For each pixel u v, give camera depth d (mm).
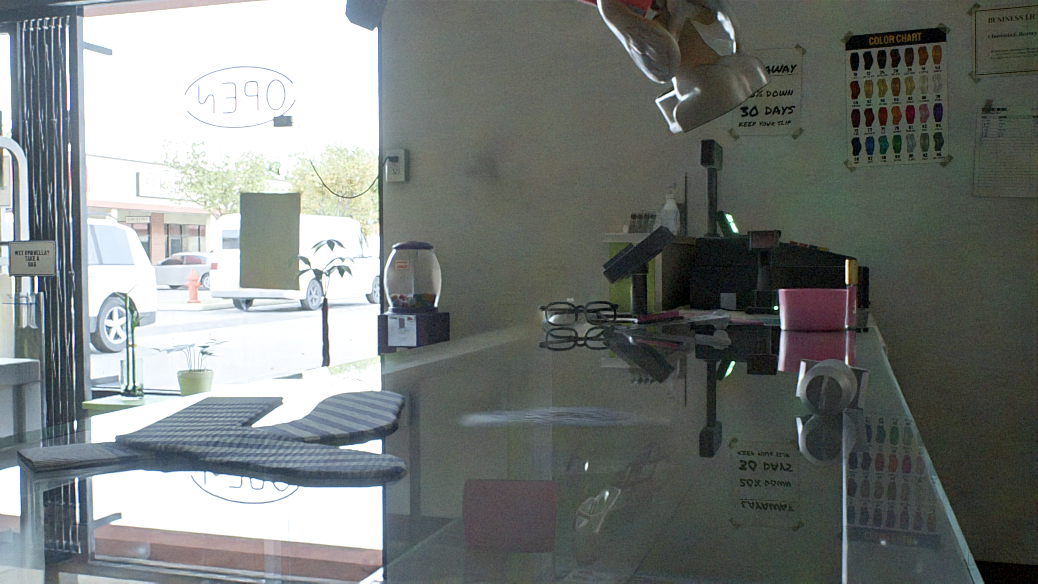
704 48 625
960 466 3174
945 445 3185
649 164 3440
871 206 3226
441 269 3690
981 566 3162
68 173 4002
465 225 3655
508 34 3577
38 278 4095
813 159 3275
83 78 3990
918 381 3202
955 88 3137
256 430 604
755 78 609
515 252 3600
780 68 3293
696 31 626
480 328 3652
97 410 3967
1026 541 3123
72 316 4023
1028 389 3105
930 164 3167
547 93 3542
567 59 3515
